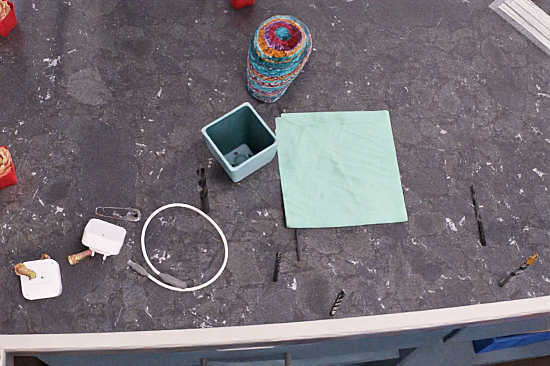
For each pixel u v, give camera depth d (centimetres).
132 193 107.5
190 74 117.2
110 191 107.5
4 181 104.8
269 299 100.8
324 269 103.0
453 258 104.2
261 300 100.7
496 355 176.9
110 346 97.4
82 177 108.4
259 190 108.3
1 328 97.3
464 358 176.6
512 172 110.8
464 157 111.8
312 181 108.7
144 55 118.7
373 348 114.9
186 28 121.4
